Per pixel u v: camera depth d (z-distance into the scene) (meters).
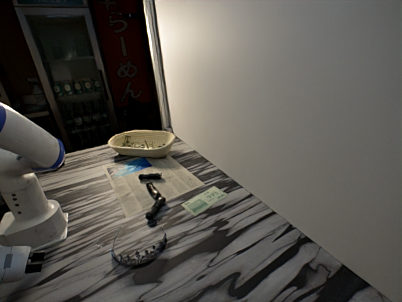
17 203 0.546
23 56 2.102
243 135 0.697
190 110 1.022
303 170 0.518
